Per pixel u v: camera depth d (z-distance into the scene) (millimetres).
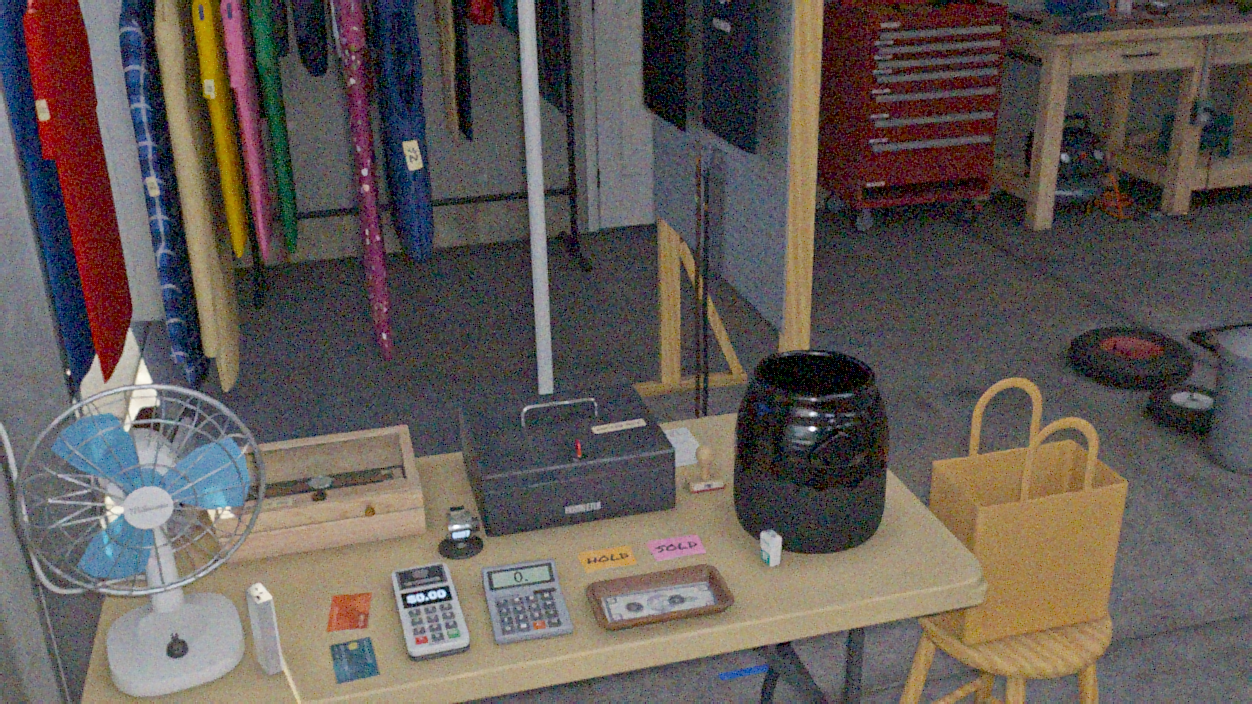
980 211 5872
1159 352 4069
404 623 1589
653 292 4921
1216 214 5747
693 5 3190
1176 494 3340
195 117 2097
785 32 2610
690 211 3439
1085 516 1931
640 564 1742
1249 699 2547
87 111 2210
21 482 1397
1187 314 4573
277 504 1771
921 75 5270
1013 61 5713
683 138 3419
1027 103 6045
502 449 1850
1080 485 2059
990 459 2037
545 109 5419
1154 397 3757
